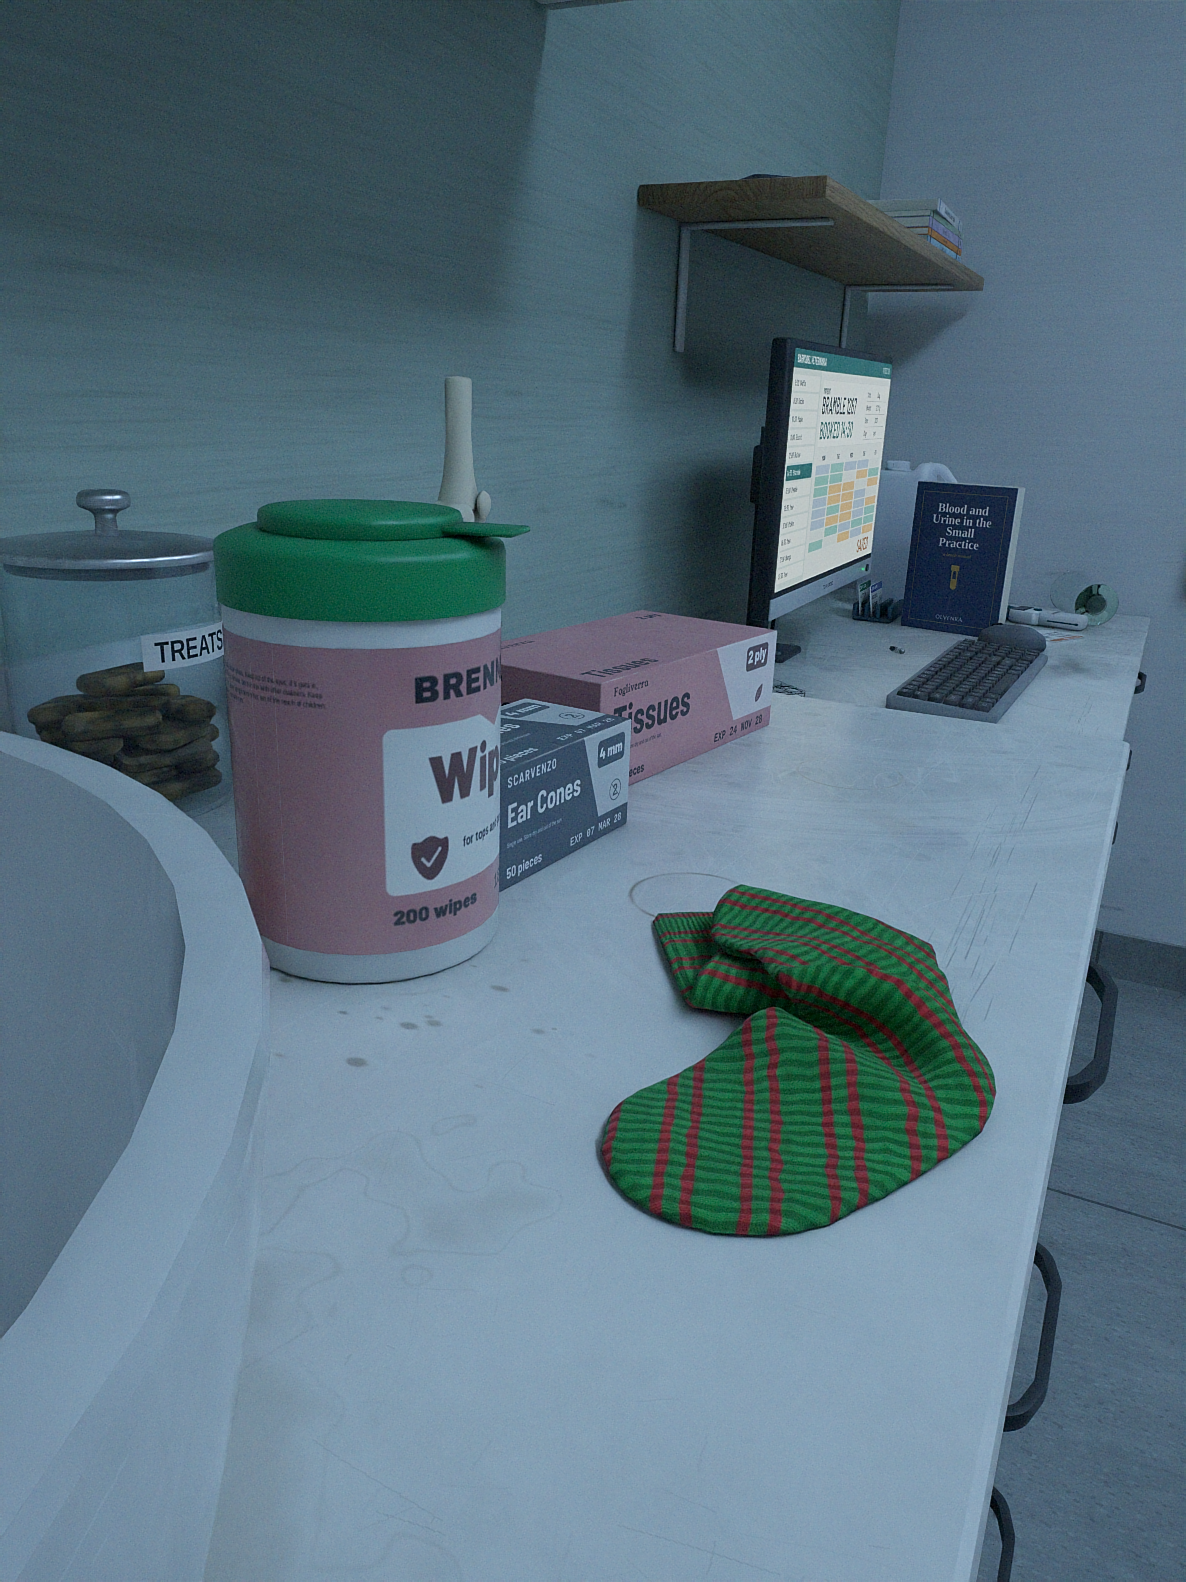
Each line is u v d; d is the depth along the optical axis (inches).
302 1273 12.10
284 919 17.80
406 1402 10.62
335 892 17.39
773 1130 14.39
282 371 34.10
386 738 16.72
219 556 16.74
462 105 39.77
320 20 33.22
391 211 37.33
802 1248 12.70
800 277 74.75
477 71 40.22
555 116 45.19
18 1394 3.86
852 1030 16.41
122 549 22.62
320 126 33.88
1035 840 25.04
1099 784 28.99
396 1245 12.53
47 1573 3.67
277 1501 9.66
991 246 85.74
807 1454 10.24
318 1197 13.23
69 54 26.48
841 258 68.80
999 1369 11.25
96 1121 9.59
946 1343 11.50
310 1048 16.20
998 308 86.61
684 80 54.81
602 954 19.21
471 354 42.72
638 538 58.91
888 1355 11.33
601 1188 13.54
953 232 74.06
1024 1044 16.95
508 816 21.15
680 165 55.96
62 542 22.84
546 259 46.34
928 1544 9.50
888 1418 10.64
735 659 30.71
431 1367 11.00
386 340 38.17
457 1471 9.97
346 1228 12.76
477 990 17.92
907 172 86.87
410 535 16.61
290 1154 13.96
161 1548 4.71
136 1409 4.15
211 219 30.84
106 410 28.85
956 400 89.53
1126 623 84.13
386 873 17.37
